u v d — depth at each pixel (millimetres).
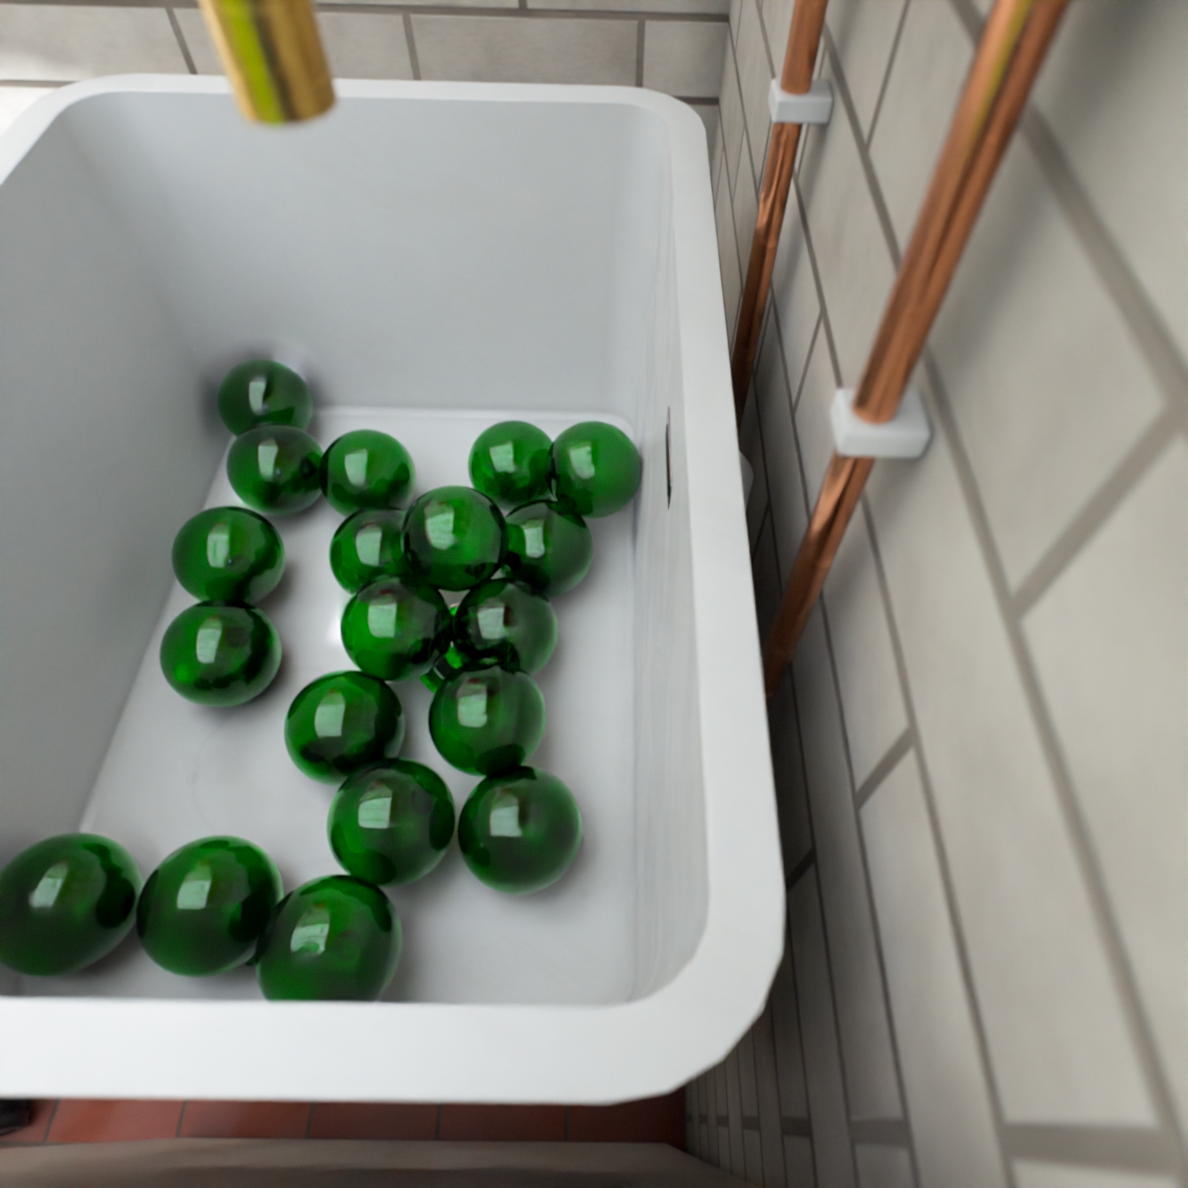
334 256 644
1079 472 176
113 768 567
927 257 208
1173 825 145
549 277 658
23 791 492
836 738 357
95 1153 596
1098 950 166
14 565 487
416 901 521
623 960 503
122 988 489
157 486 632
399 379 744
